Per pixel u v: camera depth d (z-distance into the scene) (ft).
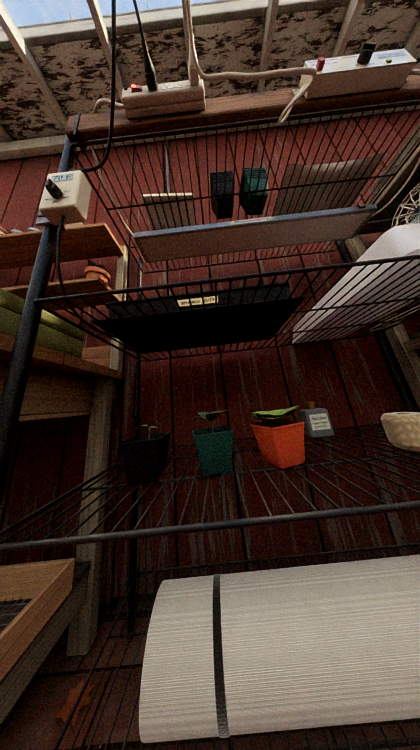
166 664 0.860
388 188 2.220
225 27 3.267
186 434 2.274
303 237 2.092
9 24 2.928
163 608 1.019
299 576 1.105
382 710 0.771
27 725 1.177
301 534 1.918
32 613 1.127
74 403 1.866
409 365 2.197
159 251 2.069
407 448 1.148
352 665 0.819
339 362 2.467
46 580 1.407
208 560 1.887
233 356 2.554
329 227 2.000
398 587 0.997
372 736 1.013
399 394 2.118
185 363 2.559
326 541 1.894
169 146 4.193
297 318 2.698
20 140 4.235
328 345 2.547
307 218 1.877
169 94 1.313
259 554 1.883
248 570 1.854
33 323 0.992
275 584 1.074
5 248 2.608
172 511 2.032
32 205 3.759
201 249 2.103
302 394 2.356
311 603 0.975
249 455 2.165
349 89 1.354
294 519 0.642
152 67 1.229
